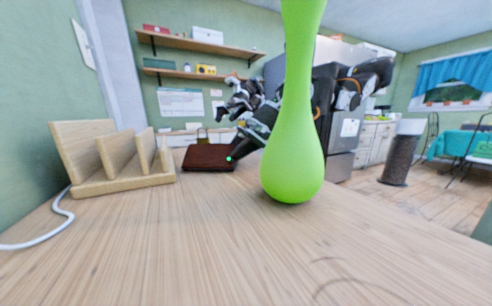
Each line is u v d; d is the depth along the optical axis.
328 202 0.203
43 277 0.112
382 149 2.653
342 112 1.662
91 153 0.263
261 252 0.130
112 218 0.176
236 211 0.186
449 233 0.148
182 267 0.118
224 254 0.129
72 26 0.386
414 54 3.050
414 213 1.454
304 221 0.167
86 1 0.454
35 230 0.159
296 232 0.152
